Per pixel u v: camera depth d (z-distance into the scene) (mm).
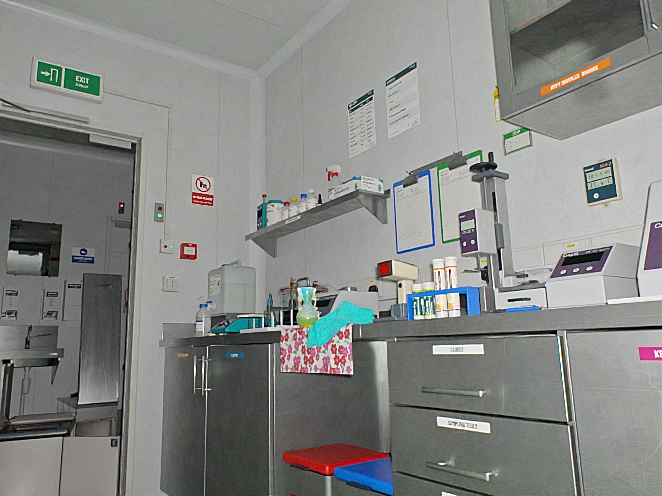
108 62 3039
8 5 2773
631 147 1534
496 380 1100
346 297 2079
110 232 4944
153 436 2827
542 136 1779
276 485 1830
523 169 1828
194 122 3295
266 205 3070
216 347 2291
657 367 851
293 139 3180
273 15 2984
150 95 3155
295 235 3057
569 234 1667
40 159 4702
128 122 3047
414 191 2250
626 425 882
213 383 2282
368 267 2479
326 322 1563
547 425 997
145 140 3084
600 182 1572
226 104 3455
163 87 3213
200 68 3387
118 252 5012
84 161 4921
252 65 3506
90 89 2902
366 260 2496
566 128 1620
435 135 2195
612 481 892
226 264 3014
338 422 2025
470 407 1148
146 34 3131
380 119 2507
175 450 2582
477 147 2005
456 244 2047
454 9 2172
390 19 2514
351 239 2608
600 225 1588
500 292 1418
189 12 2937
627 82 1339
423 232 2184
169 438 2666
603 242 1530
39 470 1857
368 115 2583
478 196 1964
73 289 4568
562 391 979
